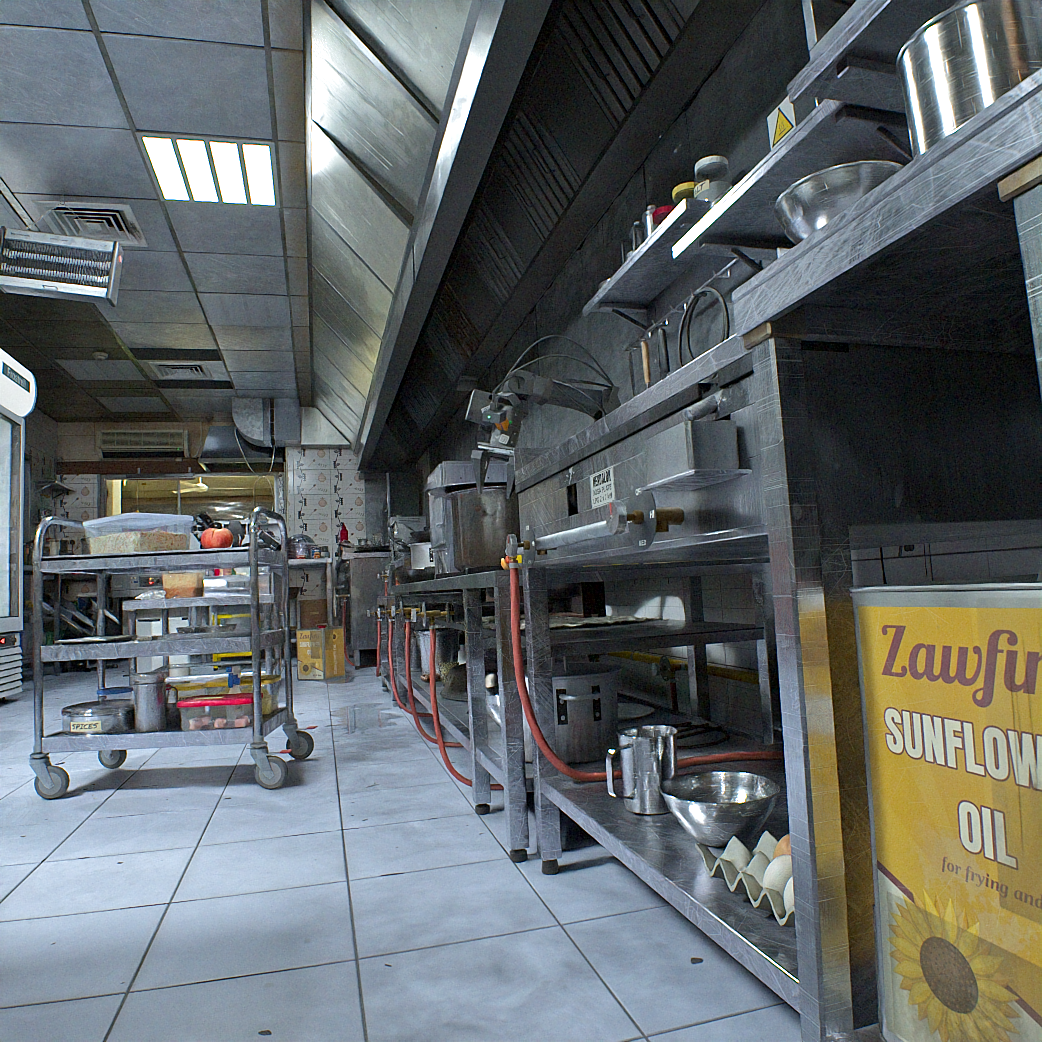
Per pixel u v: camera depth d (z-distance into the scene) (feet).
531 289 11.622
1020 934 1.388
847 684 2.006
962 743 1.530
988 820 1.466
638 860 3.239
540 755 4.693
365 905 4.309
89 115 9.777
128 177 11.343
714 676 7.013
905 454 2.139
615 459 3.347
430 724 10.215
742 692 6.547
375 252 11.871
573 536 3.529
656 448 2.503
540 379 5.716
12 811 6.541
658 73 6.687
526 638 4.861
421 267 10.045
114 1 7.860
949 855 1.562
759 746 5.183
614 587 9.350
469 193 8.197
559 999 3.202
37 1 7.734
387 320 13.811
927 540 3.659
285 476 25.850
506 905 4.224
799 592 1.815
